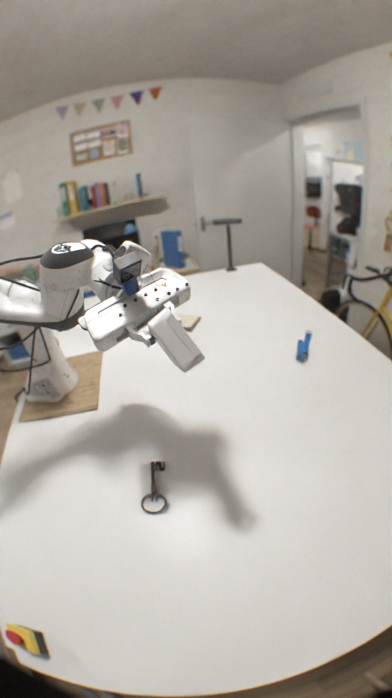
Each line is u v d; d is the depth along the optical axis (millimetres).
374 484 428
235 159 2174
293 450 549
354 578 254
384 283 1665
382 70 896
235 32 937
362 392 674
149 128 1916
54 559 282
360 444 529
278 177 2402
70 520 380
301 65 1418
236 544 365
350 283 1383
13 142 1456
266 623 206
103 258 454
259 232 2640
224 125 1968
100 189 1906
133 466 529
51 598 189
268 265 2873
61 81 1110
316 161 5865
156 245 2432
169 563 328
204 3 587
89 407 681
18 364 2178
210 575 307
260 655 137
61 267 391
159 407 696
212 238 2497
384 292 1685
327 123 3616
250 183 2344
